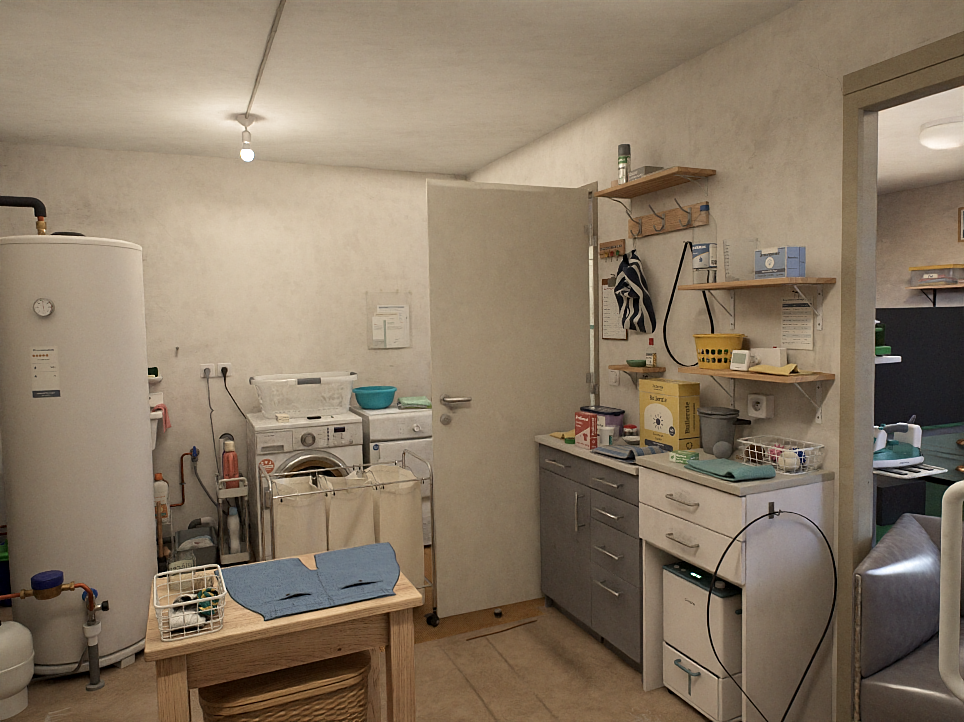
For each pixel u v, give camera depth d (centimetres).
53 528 261.2
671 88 279.5
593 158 333.7
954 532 74.7
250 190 420.5
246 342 423.7
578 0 216.1
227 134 362.3
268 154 407.8
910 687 173.3
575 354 335.6
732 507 204.4
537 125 357.6
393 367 464.3
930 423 340.7
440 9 220.4
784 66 227.6
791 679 213.0
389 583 172.1
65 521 262.0
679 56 265.3
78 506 263.5
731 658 223.0
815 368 221.7
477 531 319.3
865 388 209.3
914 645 185.0
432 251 304.0
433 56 260.0
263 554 314.8
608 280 325.0
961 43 175.2
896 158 454.9
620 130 312.6
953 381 345.8
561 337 332.0
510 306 320.4
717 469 214.4
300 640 156.6
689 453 232.8
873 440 212.6
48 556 261.5
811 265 221.3
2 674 239.0
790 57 225.3
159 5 213.5
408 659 165.9
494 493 321.9
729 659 222.7
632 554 255.9
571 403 336.0
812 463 224.3
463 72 277.7
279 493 300.0
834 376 214.7
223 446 397.1
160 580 178.2
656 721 232.5
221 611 152.8
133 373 280.0
